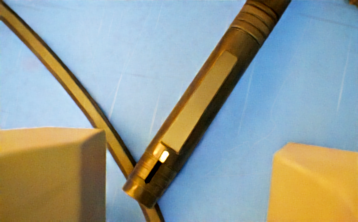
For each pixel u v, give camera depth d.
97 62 0.194
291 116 0.191
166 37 0.196
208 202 0.186
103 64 0.194
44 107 0.192
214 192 0.186
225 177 0.187
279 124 0.190
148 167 0.169
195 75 0.193
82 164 0.067
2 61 0.195
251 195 0.186
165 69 0.194
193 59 0.194
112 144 0.182
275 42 0.195
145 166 0.169
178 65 0.194
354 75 0.193
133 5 0.198
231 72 0.176
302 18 0.197
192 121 0.166
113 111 0.191
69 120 0.191
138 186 0.168
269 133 0.190
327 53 0.195
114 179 0.187
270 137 0.189
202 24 0.197
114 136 0.183
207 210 0.185
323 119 0.190
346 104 0.191
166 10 0.198
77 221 0.066
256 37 0.179
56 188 0.060
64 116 0.191
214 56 0.179
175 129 0.166
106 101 0.192
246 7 0.183
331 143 0.189
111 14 0.197
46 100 0.192
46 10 0.198
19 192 0.054
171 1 0.198
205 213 0.185
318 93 0.192
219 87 0.169
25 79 0.193
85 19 0.197
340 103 0.191
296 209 0.053
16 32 0.190
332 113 0.191
